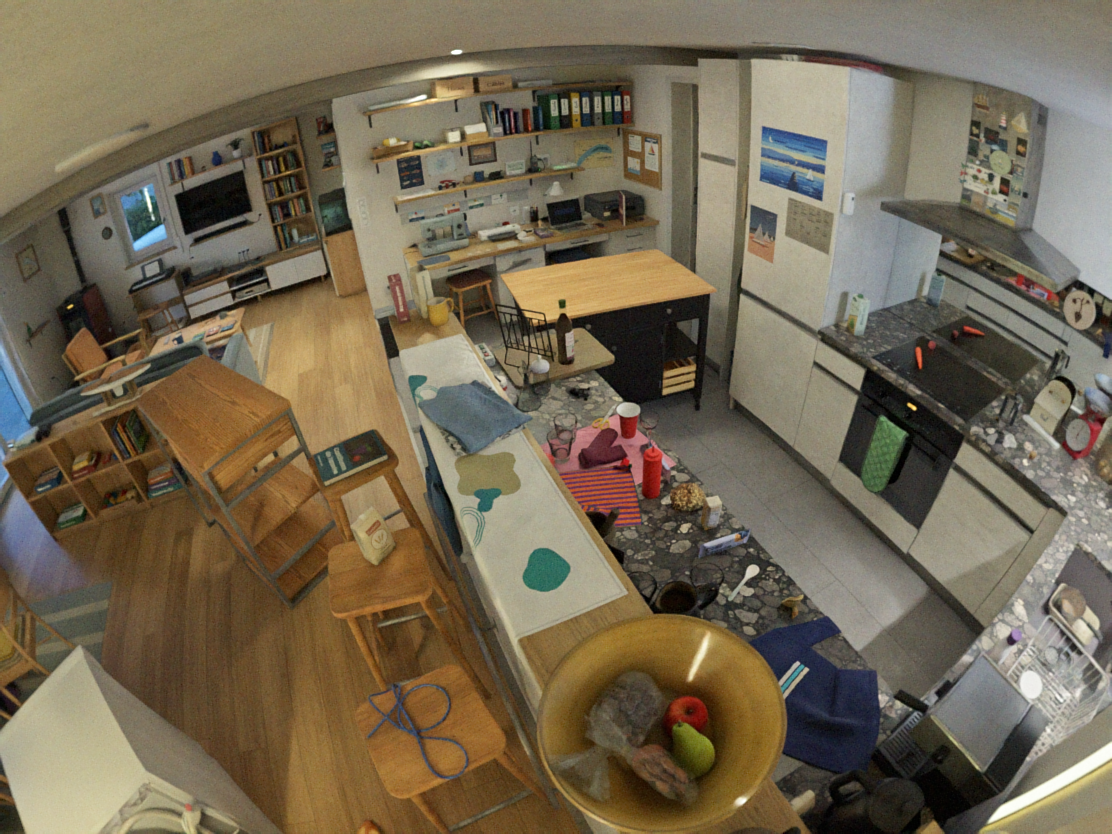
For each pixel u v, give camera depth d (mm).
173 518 2783
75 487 2473
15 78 228
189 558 2515
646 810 591
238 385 2158
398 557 1595
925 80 1756
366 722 1130
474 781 1620
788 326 2620
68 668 1005
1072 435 1468
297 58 1102
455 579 2142
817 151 2015
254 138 4775
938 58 1066
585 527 1163
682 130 3851
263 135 5002
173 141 1844
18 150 509
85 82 404
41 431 2254
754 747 645
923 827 517
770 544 2469
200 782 1133
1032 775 514
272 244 5783
